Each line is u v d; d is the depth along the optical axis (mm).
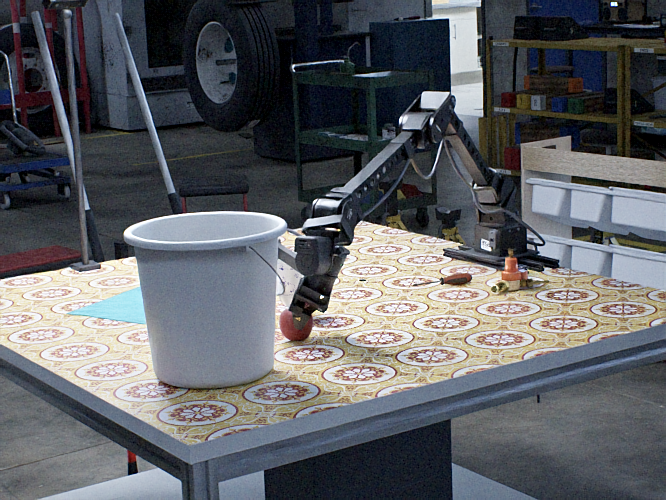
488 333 2885
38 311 3224
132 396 2574
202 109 10834
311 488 3165
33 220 8977
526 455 4533
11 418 5117
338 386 2581
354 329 2959
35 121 13133
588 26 11013
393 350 2794
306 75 8239
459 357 2728
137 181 10342
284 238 3917
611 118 8552
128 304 3247
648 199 5258
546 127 9275
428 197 8156
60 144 12579
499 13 12780
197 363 2571
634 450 4535
